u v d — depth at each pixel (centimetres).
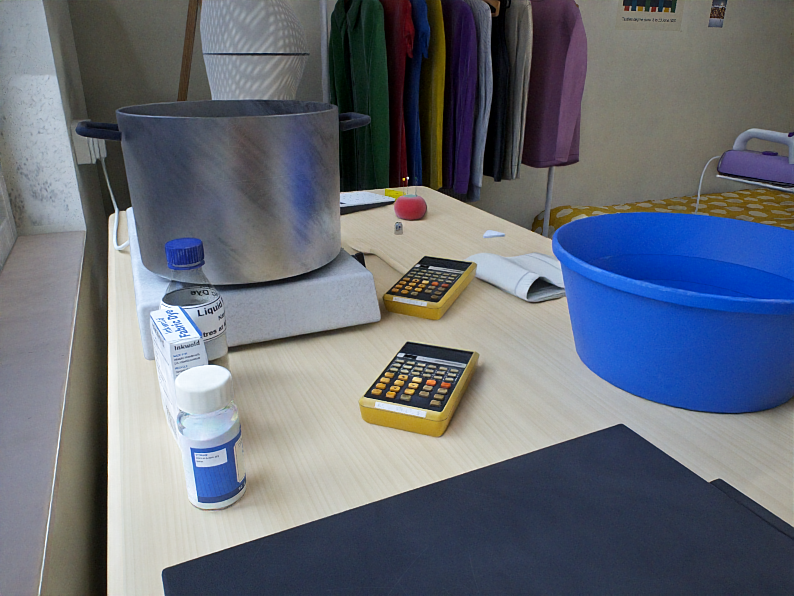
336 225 71.4
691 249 75.1
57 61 128.7
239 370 64.6
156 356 52.4
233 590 33.3
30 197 127.1
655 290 51.7
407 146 218.8
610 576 34.3
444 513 38.9
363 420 55.9
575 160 244.9
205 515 44.3
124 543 41.8
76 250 119.1
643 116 317.0
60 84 127.1
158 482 47.7
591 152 311.6
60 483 58.3
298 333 70.3
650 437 53.6
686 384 55.8
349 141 235.0
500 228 117.6
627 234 75.7
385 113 199.9
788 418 56.5
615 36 293.4
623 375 59.6
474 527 37.8
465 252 103.3
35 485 54.5
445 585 33.6
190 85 227.0
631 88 307.8
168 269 64.8
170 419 52.6
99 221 186.7
